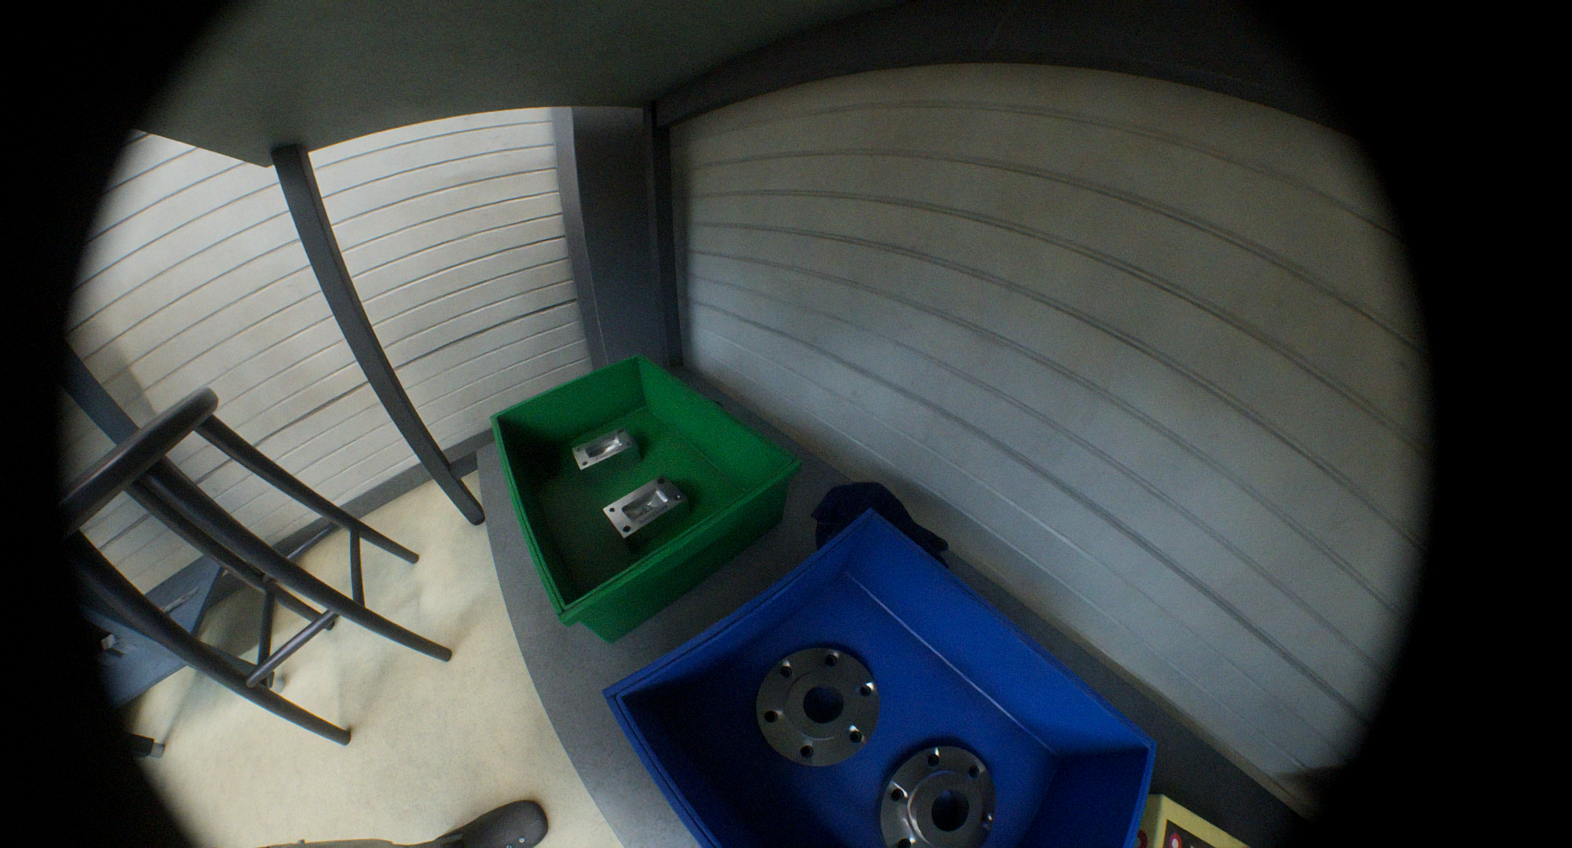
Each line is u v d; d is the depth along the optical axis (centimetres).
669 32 18.9
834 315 45.9
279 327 26.7
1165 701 17.2
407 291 46.6
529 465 51.0
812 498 48.2
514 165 48.2
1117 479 22.4
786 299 51.6
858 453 54.5
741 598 36.0
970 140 20.3
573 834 21.4
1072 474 26.9
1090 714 13.8
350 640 32.3
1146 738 9.4
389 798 15.9
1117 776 9.3
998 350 29.7
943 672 27.1
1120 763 10.0
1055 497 29.4
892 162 27.6
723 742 22.9
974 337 31.4
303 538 42.1
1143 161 10.0
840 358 49.7
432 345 57.0
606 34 17.4
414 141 30.6
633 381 60.1
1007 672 21.2
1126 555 22.6
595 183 49.8
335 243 21.4
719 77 29.2
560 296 75.5
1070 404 24.9
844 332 46.0
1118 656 24.0
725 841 11.3
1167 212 10.5
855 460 55.7
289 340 29.5
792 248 45.5
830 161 33.0
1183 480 16.0
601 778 19.0
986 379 32.3
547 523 42.0
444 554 53.4
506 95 24.6
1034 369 27.1
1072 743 15.2
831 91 26.6
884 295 38.3
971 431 36.8
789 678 27.3
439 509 62.7
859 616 33.5
